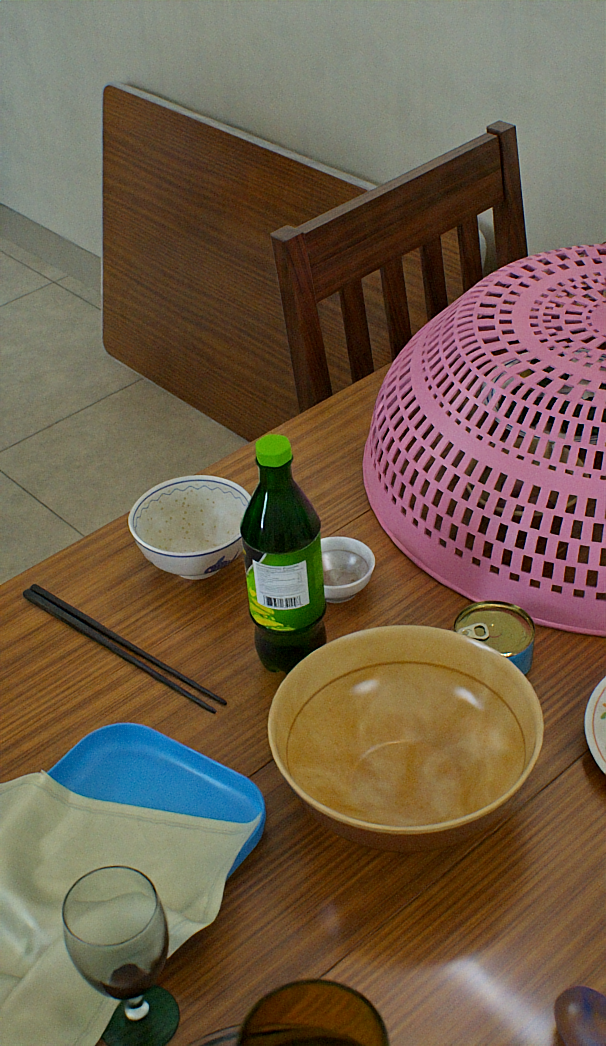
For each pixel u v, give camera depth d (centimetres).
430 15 202.4
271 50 234.1
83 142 296.6
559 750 107.6
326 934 95.8
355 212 156.1
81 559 129.6
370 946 94.8
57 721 113.4
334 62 223.4
